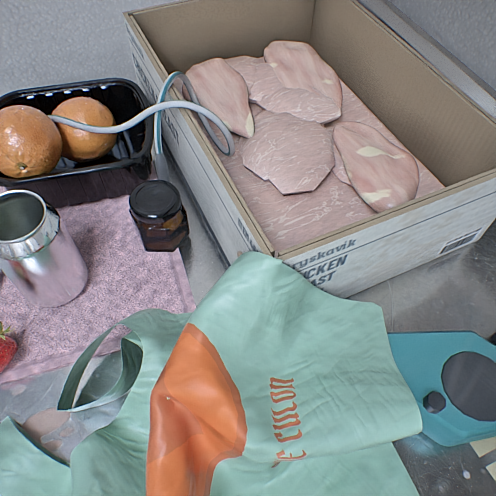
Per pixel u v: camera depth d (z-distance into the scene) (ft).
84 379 1.343
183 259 1.597
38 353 1.372
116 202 1.726
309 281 1.265
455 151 1.582
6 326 1.421
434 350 1.273
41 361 1.358
